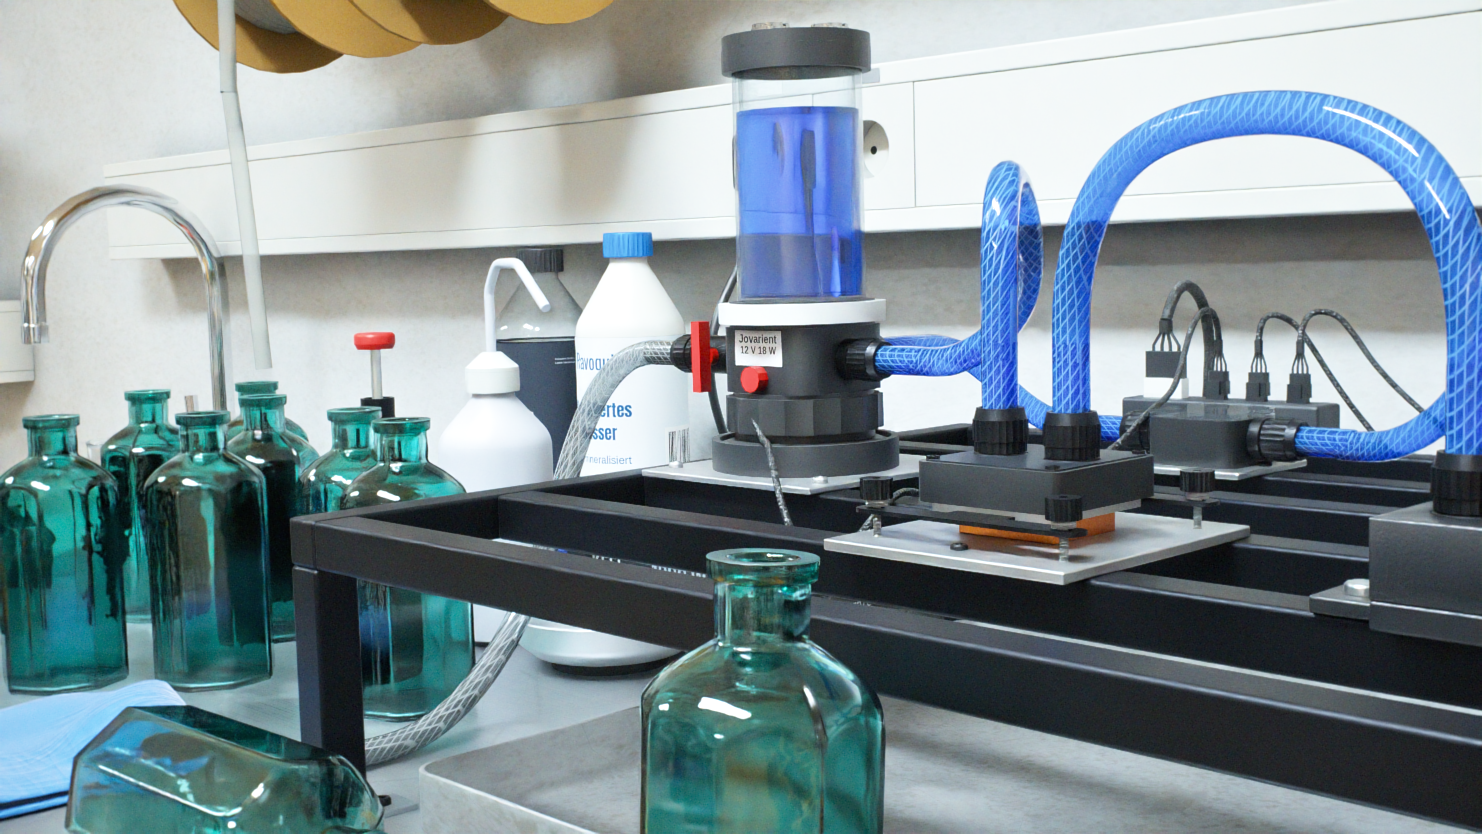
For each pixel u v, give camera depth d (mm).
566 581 565
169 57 1968
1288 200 912
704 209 1246
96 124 2125
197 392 1991
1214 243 1015
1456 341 916
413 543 631
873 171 1145
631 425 1223
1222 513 677
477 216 1453
